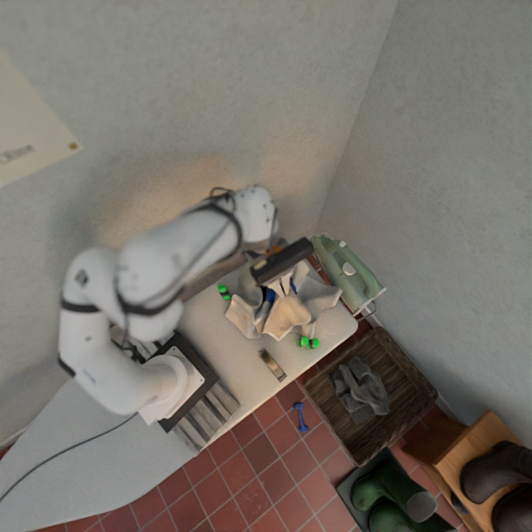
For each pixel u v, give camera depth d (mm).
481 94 556
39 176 439
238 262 1099
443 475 997
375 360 1574
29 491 642
